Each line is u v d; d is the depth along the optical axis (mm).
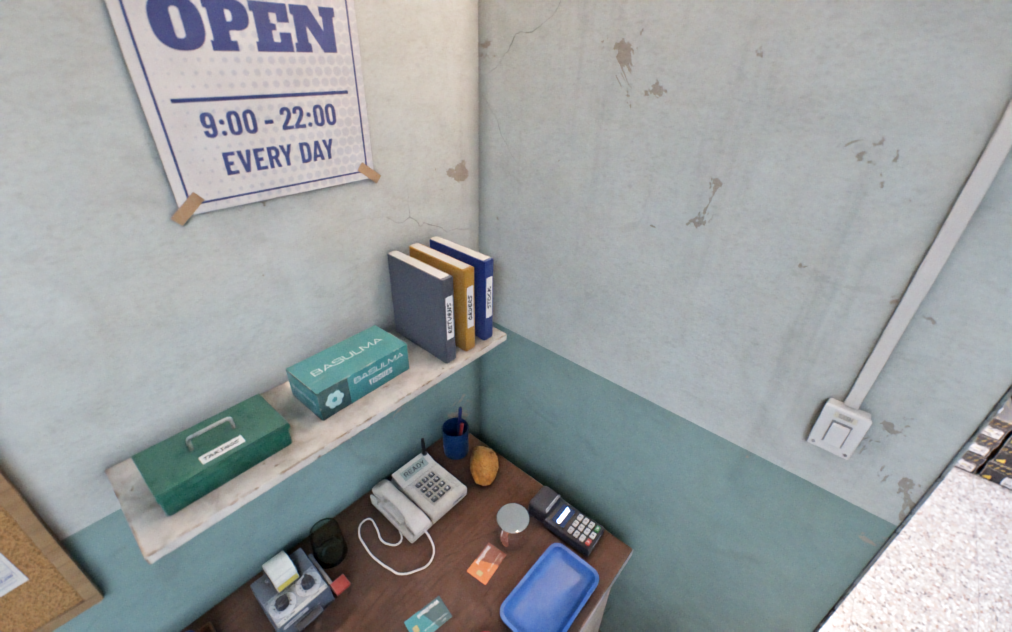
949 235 565
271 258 770
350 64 749
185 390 738
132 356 662
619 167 840
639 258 885
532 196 1003
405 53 824
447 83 920
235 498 651
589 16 771
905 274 618
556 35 823
